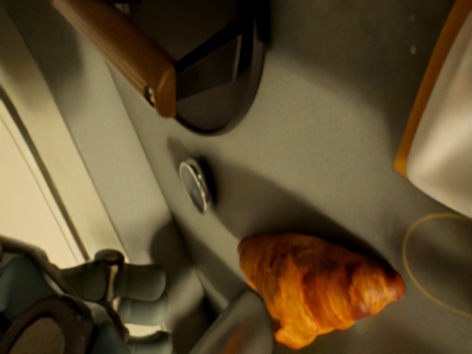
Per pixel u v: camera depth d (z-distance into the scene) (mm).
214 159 290
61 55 341
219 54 190
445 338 186
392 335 215
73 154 358
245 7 186
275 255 222
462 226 153
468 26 86
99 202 373
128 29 175
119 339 81
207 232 361
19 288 83
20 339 73
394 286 181
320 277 192
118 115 379
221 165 285
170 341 161
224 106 237
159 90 160
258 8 179
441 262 168
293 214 240
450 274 167
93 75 363
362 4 146
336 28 160
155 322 156
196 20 222
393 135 160
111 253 148
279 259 212
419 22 133
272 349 323
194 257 419
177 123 312
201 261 407
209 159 296
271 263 222
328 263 194
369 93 161
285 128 211
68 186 351
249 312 316
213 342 295
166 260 404
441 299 177
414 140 108
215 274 391
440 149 109
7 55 325
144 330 395
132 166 385
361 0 146
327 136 190
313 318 201
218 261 370
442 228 160
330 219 214
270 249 228
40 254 99
